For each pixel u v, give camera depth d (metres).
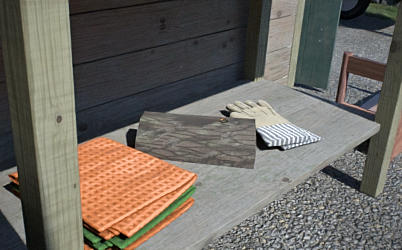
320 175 1.501
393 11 3.910
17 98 0.494
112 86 1.249
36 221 0.547
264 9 1.492
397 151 1.631
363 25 3.396
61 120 0.509
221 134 1.082
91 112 1.226
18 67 0.474
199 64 1.472
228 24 1.512
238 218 0.912
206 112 1.338
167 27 1.325
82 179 0.900
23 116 0.496
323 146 1.185
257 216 1.291
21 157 0.527
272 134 1.156
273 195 0.988
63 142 0.520
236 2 1.507
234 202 0.949
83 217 0.795
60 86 0.495
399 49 1.231
